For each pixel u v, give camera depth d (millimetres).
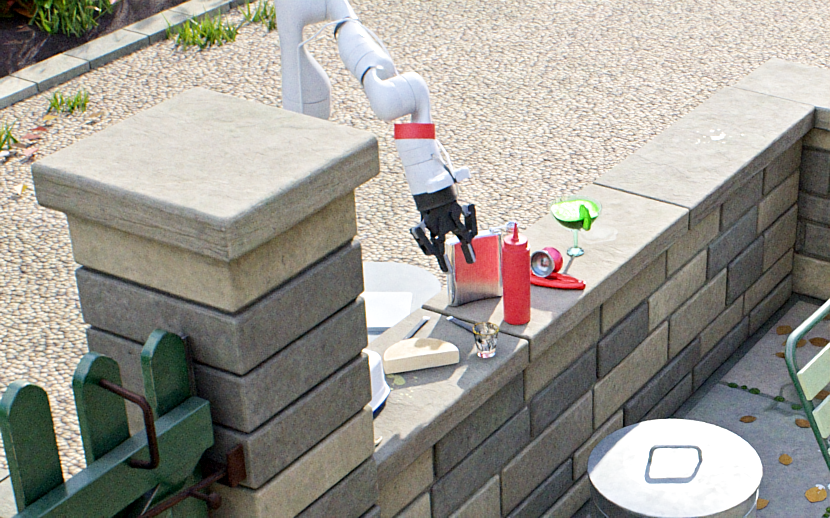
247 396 2501
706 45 5936
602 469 3375
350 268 2645
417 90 3065
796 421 4125
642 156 4027
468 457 3265
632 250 3619
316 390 2657
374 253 4527
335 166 2494
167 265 2437
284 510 2665
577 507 3758
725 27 6095
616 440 3463
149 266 2454
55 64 5415
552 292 3448
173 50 5644
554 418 3561
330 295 2617
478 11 6101
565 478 3668
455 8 6114
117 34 5658
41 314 4174
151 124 2556
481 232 3346
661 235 3705
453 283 3347
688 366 4112
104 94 5312
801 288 4645
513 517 3496
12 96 5213
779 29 6106
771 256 4419
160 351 2397
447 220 3145
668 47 5901
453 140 5159
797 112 4298
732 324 4311
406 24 5955
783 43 5991
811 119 4333
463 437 3211
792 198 4450
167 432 2408
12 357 4002
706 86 5622
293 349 2572
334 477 2767
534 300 3417
